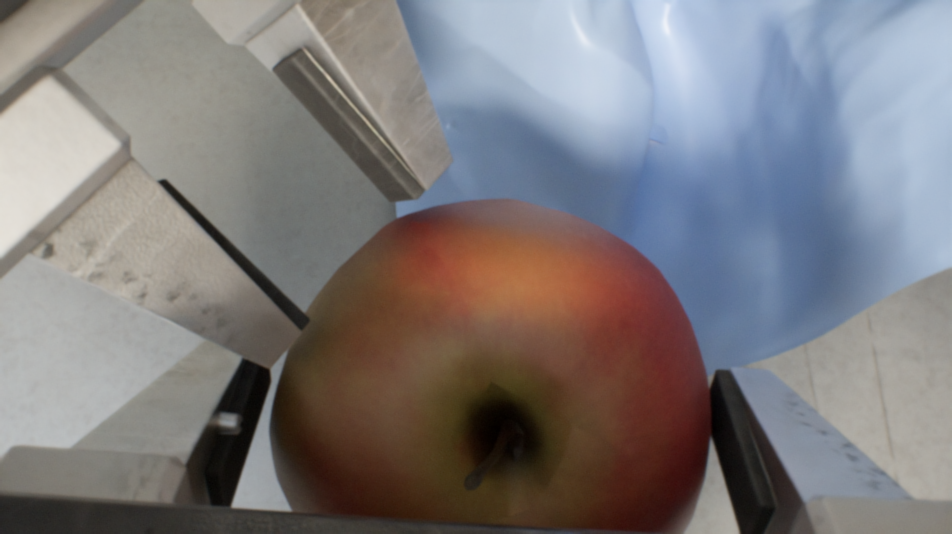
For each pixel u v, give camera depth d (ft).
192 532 0.190
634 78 0.482
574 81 0.469
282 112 0.637
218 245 0.301
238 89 0.640
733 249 0.536
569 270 0.311
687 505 0.324
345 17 0.308
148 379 0.583
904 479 0.586
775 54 0.460
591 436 0.301
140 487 0.258
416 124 0.338
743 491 0.324
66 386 0.580
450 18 0.503
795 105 0.455
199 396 0.319
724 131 0.537
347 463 0.299
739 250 0.531
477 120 0.537
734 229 0.538
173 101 0.636
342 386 0.304
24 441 0.569
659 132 0.546
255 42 0.341
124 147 0.256
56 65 0.284
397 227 0.350
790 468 0.300
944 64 0.365
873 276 0.395
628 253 0.342
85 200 0.258
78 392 0.579
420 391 0.299
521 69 0.485
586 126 0.487
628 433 0.300
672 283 0.572
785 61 0.451
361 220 0.618
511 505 0.307
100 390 0.580
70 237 0.257
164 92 0.637
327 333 0.325
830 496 0.272
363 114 0.329
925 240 0.366
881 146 0.385
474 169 0.561
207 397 0.319
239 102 0.638
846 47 0.400
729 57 0.509
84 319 0.592
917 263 0.370
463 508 0.300
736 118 0.526
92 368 0.584
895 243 0.379
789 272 0.482
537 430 0.313
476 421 0.316
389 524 0.196
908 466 0.588
